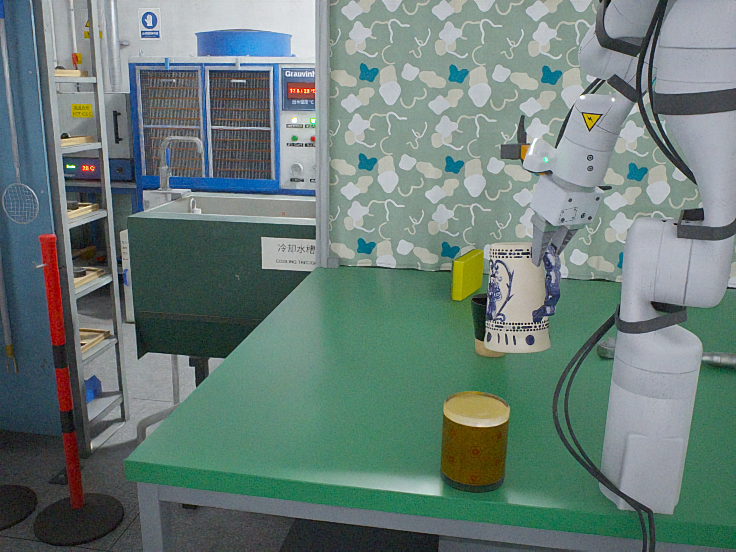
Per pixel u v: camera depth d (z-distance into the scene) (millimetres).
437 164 1769
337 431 980
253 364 1210
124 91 4349
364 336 1354
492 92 1708
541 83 1681
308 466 888
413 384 1138
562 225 1036
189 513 2148
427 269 1840
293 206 2343
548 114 1692
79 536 1999
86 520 2051
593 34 866
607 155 941
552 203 981
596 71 891
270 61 3349
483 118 1725
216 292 2025
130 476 899
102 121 2420
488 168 1756
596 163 939
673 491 786
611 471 816
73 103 3954
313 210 2335
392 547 1646
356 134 1787
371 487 844
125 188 3986
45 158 2098
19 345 2285
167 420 1003
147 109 3566
